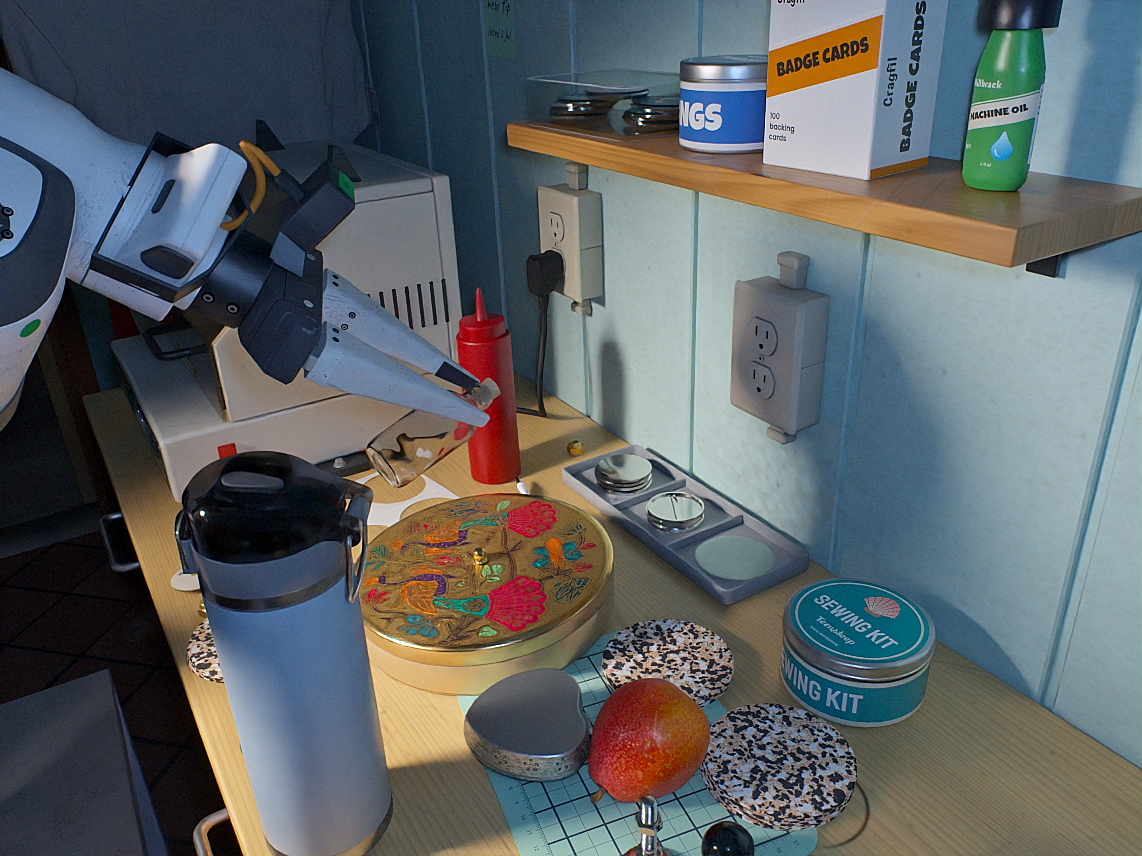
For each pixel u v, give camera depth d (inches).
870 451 29.30
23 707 37.86
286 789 20.50
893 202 19.78
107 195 19.37
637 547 34.05
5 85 18.74
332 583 19.00
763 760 23.99
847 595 27.32
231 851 63.33
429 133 52.23
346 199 21.04
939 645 28.51
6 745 35.95
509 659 26.56
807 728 24.98
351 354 21.71
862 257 27.61
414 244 38.74
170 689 78.28
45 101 19.18
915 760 24.42
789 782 23.30
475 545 30.89
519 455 39.14
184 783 68.87
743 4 28.94
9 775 34.55
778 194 22.55
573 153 29.94
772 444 33.35
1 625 87.27
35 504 108.02
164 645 83.63
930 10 21.17
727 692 27.01
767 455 33.75
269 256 21.77
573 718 24.39
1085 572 24.23
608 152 28.24
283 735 19.77
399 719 26.53
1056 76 21.23
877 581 30.57
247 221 20.70
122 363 44.06
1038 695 26.26
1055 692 26.02
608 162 28.38
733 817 22.87
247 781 24.66
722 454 36.10
